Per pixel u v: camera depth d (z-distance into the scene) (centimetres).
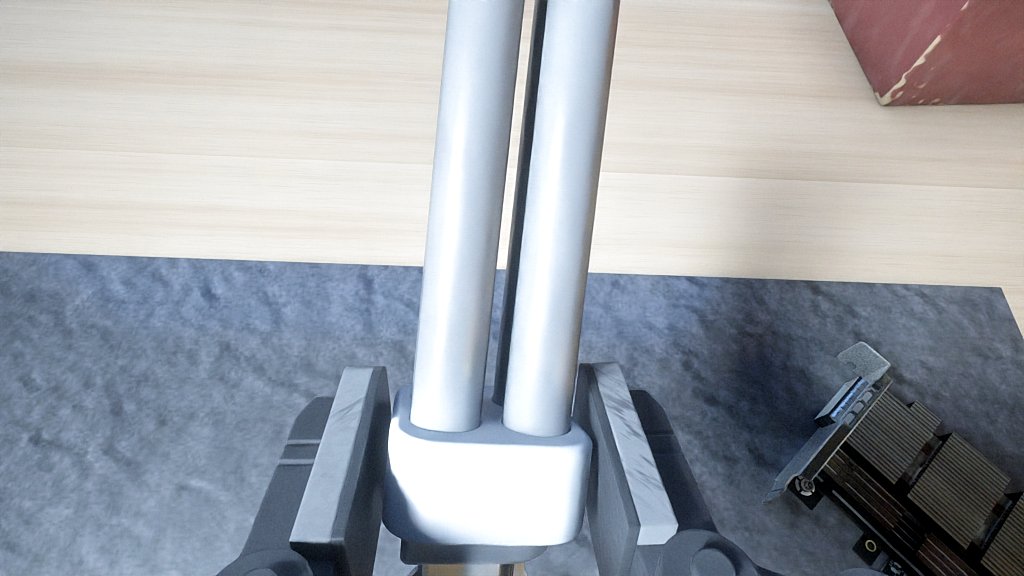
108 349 22.9
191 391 22.3
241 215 26.5
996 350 24.7
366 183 27.7
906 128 31.1
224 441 21.4
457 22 7.9
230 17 32.8
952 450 20.9
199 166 27.7
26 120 28.6
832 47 34.0
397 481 7.9
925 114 31.7
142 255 25.3
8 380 22.1
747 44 33.8
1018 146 30.9
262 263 25.1
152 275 24.6
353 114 29.8
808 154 29.9
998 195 29.2
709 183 28.7
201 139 28.5
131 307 23.8
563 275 8.4
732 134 30.3
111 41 31.5
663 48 33.3
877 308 25.4
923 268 26.9
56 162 27.4
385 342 23.6
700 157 29.5
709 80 32.2
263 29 32.5
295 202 27.0
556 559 20.1
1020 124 31.7
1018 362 24.5
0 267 24.4
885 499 20.2
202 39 31.9
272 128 29.1
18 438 21.1
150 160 27.8
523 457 8.0
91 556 19.4
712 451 22.1
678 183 28.6
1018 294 26.4
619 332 24.3
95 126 28.6
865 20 32.5
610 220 27.3
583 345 23.9
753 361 24.0
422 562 8.3
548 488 8.1
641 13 34.7
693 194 28.3
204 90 30.1
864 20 32.6
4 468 20.6
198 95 29.9
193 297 24.2
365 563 8.0
